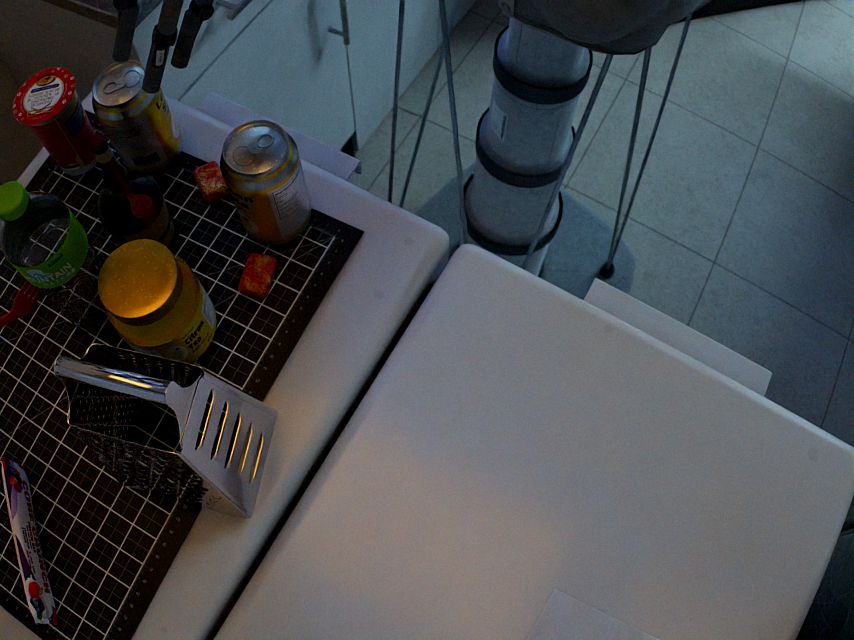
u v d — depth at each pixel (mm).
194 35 521
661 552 593
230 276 680
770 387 1590
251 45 1130
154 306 548
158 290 553
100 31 879
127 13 484
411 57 1783
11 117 1274
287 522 606
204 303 612
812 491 611
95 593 566
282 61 1246
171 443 619
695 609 574
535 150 1017
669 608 575
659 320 698
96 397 516
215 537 593
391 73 1722
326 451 658
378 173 1781
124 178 588
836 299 1677
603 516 606
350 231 699
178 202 709
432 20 1779
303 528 599
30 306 660
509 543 597
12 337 653
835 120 1893
